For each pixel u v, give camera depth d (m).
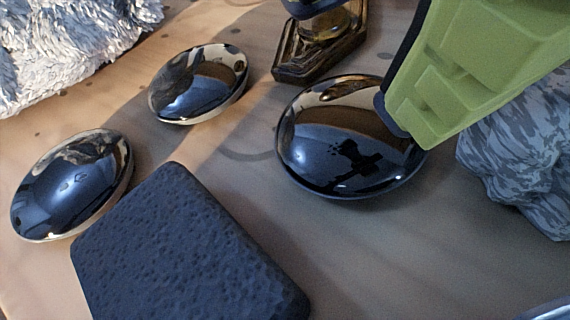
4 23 0.204
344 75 0.163
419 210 0.128
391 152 0.126
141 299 0.103
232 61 0.196
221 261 0.104
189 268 0.105
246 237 0.110
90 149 0.177
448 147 0.141
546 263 0.106
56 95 0.268
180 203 0.123
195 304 0.097
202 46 0.214
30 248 0.172
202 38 0.260
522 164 0.095
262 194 0.153
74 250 0.123
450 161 0.137
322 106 0.147
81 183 0.163
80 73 0.252
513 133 0.094
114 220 0.126
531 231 0.113
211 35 0.259
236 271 0.100
